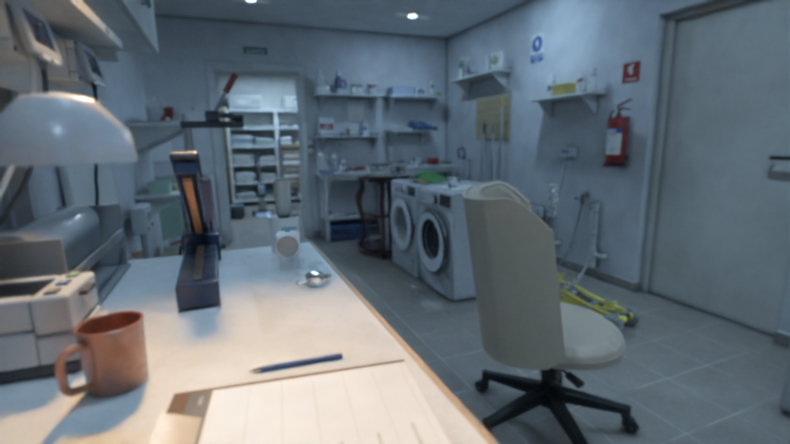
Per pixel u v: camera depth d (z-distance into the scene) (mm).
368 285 3683
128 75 2739
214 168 4976
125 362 564
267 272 1098
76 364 620
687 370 2263
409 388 569
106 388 557
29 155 364
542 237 1387
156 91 4625
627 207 3405
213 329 766
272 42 4977
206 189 4602
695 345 2532
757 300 2698
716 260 2909
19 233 735
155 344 711
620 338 1654
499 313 1511
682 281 3145
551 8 3976
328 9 4444
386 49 5500
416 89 5571
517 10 4418
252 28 4872
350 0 4170
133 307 875
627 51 3283
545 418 1896
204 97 4810
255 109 8130
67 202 1445
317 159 5285
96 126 396
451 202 3114
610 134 3295
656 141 3204
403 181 4017
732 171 2769
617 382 2164
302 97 5199
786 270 2541
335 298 909
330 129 5282
